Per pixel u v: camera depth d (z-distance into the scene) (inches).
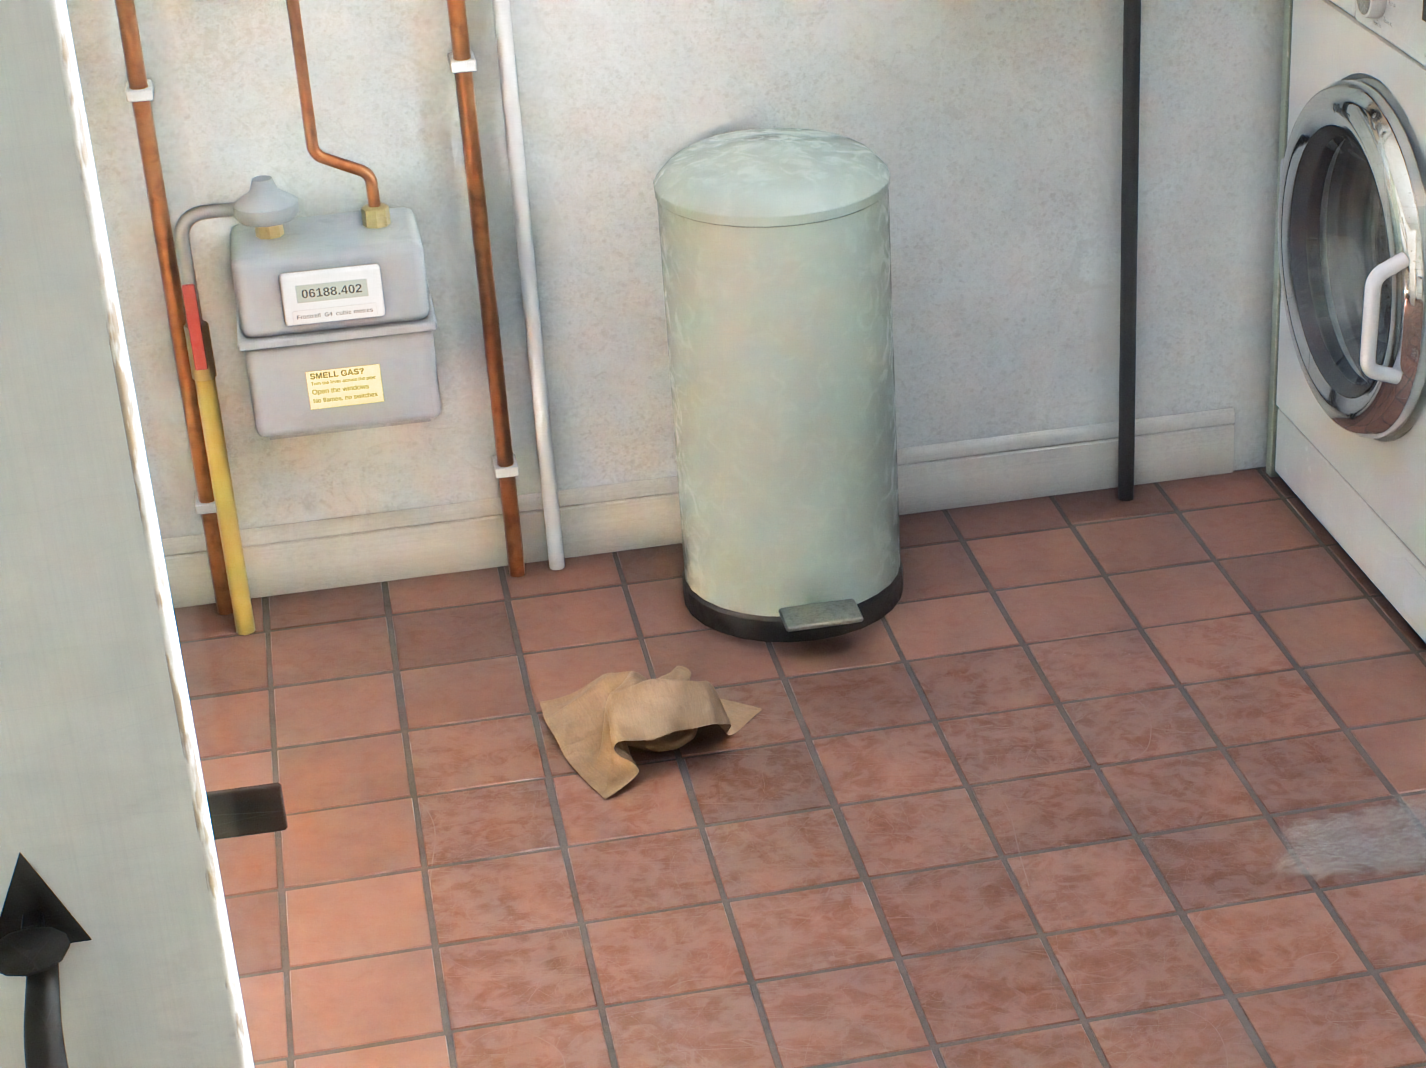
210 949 43.32
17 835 41.61
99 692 40.82
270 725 130.84
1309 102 134.69
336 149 133.27
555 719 129.86
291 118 132.02
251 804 43.63
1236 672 133.18
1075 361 148.69
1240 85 143.55
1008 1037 107.05
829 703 131.36
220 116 131.14
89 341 38.29
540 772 126.16
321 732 129.99
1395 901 114.96
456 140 134.53
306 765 127.24
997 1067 105.34
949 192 142.28
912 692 132.15
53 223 37.41
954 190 142.30
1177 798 122.79
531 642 137.72
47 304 37.91
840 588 136.55
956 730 128.75
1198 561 144.27
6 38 36.13
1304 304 140.48
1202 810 121.82
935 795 123.51
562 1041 107.49
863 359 131.98
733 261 127.74
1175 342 149.68
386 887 117.74
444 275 137.59
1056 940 112.96
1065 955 111.97
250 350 129.41
